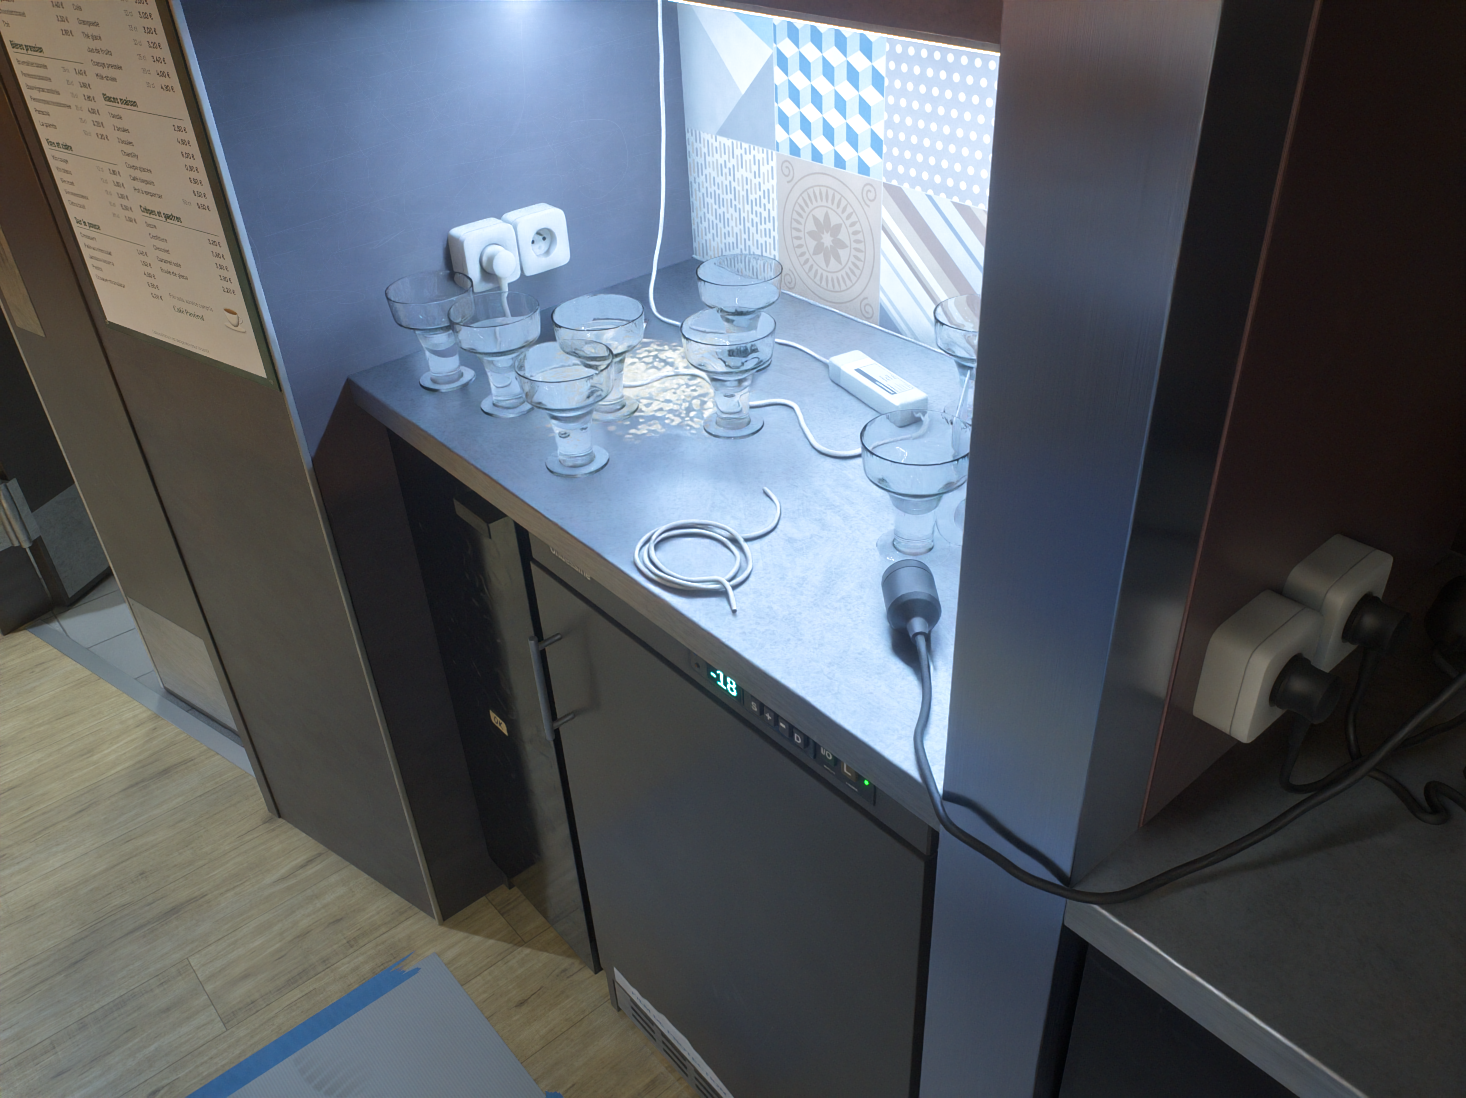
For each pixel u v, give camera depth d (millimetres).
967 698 808
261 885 2187
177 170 1393
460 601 1650
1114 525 647
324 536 1627
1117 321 593
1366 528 911
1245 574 779
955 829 854
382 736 1841
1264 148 564
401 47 1420
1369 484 872
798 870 1181
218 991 2000
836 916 1157
